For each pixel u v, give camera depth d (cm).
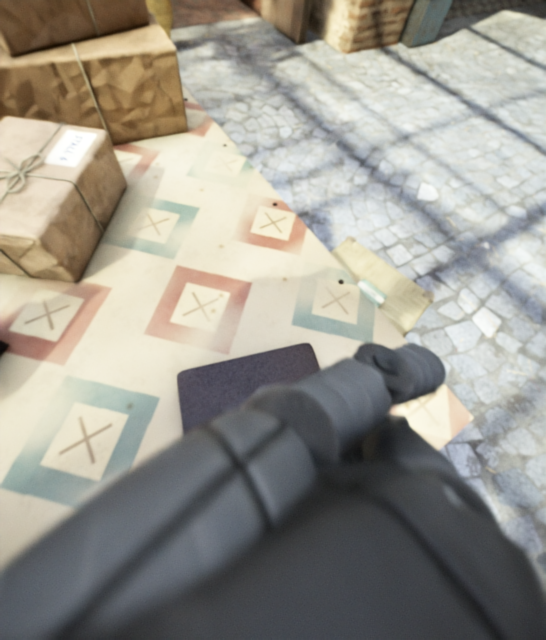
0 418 24.4
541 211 169.1
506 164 189.6
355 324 31.7
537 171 188.7
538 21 343.8
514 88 247.8
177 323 30.0
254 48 242.9
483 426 105.1
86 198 30.6
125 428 24.8
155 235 35.5
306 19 238.8
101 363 27.3
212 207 38.6
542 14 358.7
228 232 36.7
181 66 217.4
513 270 144.3
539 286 140.5
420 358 6.9
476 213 163.3
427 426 27.0
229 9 280.2
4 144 30.0
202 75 213.1
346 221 150.9
